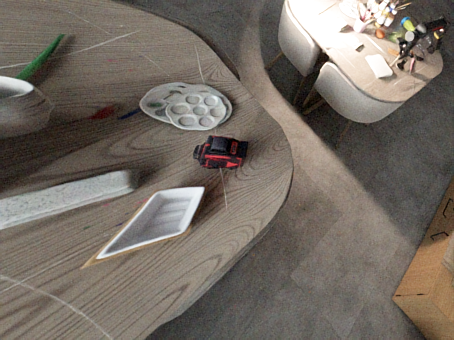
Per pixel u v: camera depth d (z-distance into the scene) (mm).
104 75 853
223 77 1024
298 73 2147
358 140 2119
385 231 1830
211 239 748
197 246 731
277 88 1961
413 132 2539
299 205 1603
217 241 751
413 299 1442
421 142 2527
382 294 1580
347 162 1955
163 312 681
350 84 1453
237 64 1874
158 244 712
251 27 2123
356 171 1957
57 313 660
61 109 789
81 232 697
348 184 1865
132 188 730
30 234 689
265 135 1000
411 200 2097
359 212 1799
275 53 2124
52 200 689
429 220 2091
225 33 1950
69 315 660
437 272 1475
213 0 2046
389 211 1933
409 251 1847
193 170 806
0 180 716
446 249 1477
